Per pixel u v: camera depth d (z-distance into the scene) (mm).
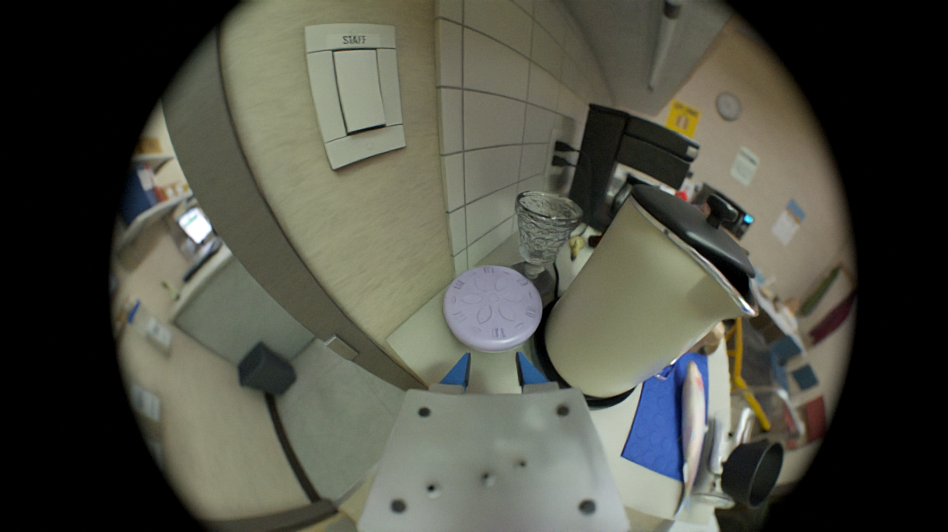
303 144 72
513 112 206
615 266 113
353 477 558
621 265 107
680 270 69
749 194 559
